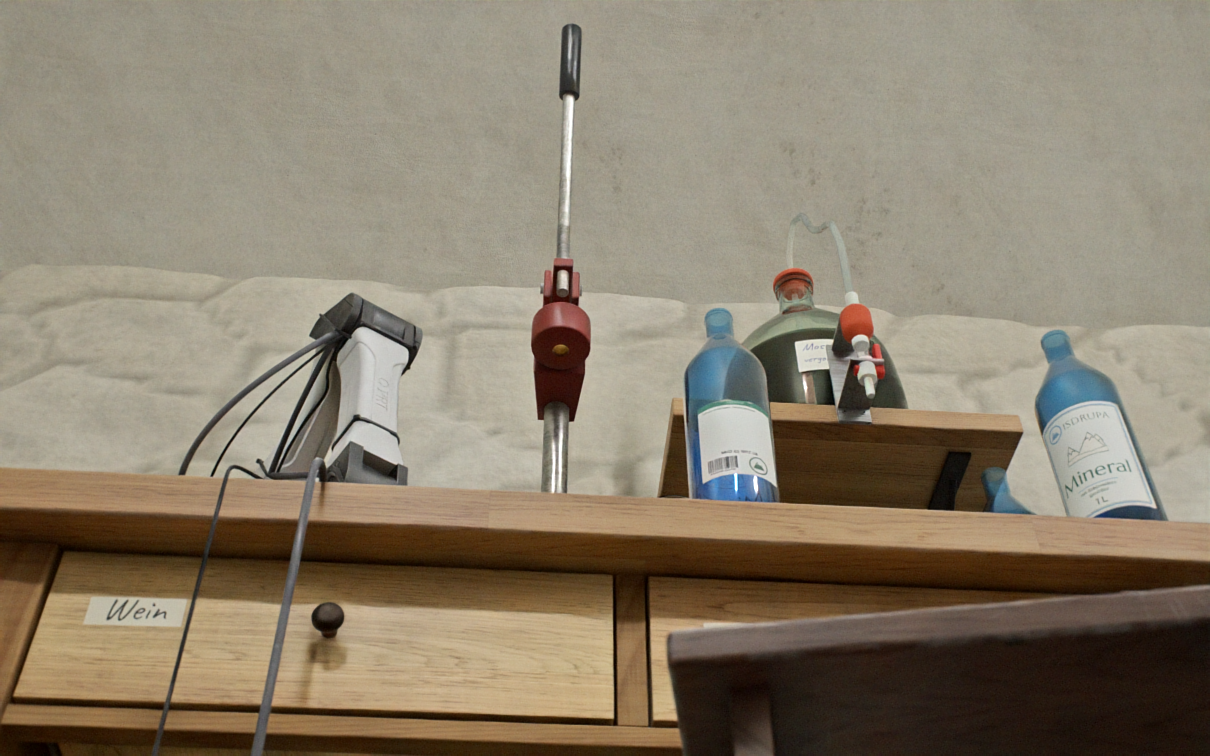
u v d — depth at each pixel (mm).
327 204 2212
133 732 992
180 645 952
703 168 2223
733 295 2266
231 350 2096
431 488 1108
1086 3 2187
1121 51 2211
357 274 2232
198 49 2148
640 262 2251
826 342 1757
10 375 2031
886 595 1122
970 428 1615
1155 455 2092
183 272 2217
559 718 1020
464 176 2211
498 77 2175
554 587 1103
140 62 2149
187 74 2158
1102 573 1124
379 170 2205
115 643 1034
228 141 2187
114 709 999
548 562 1111
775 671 589
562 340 1484
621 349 2172
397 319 1497
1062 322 2294
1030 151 2242
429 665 1041
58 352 2070
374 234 2224
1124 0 2188
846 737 628
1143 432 2119
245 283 2209
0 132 2164
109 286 2180
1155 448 2100
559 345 1522
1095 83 2223
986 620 579
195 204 2203
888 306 2280
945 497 1693
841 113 2215
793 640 585
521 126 2195
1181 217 2276
